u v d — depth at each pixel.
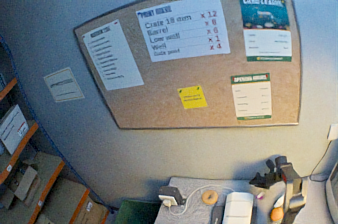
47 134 1.397
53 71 0.970
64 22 0.745
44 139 1.573
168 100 0.858
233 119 0.821
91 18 0.709
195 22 0.614
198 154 1.044
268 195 0.922
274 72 0.636
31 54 0.937
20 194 1.013
